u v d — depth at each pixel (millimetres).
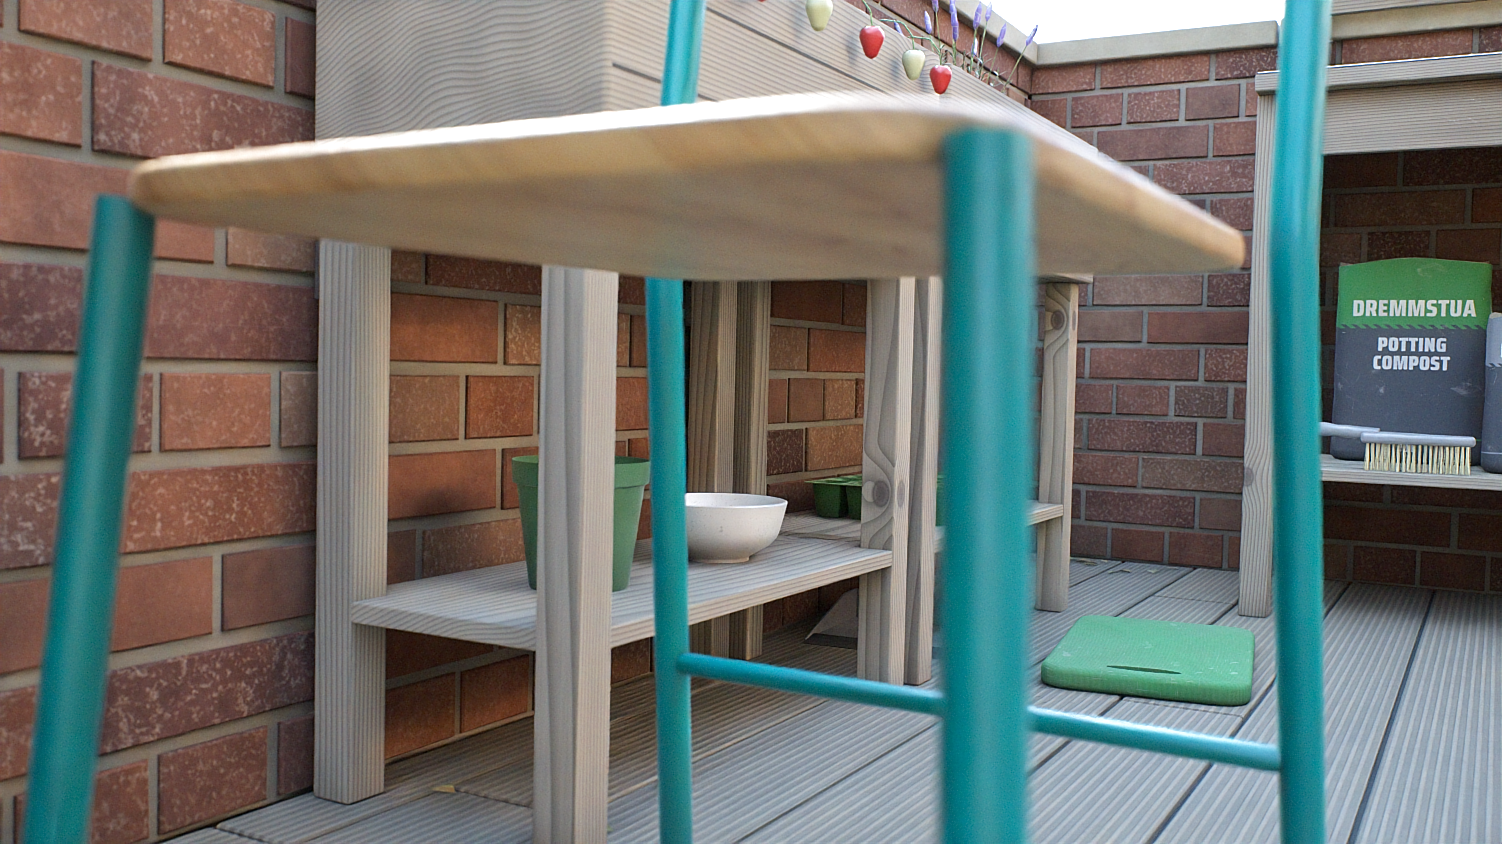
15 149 940
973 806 304
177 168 453
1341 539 2612
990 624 305
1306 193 616
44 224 957
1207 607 2272
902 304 1558
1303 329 620
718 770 1287
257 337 1124
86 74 985
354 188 411
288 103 1148
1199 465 2734
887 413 1563
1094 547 2844
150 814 1058
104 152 999
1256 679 1733
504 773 1262
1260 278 2167
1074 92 2848
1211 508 2725
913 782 1264
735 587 1277
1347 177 2587
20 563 950
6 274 933
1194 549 2744
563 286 1031
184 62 1051
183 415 1064
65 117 967
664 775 856
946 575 312
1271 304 628
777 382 1932
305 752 1186
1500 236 2464
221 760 1108
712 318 1677
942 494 316
